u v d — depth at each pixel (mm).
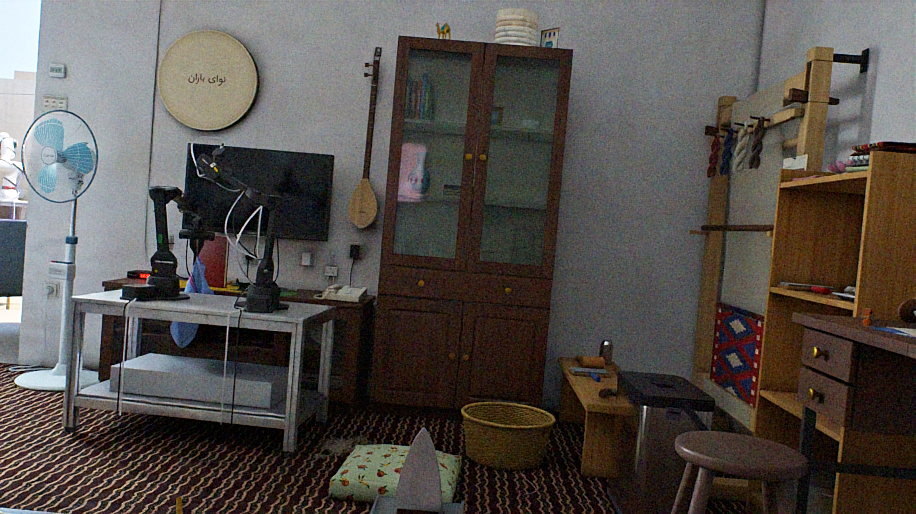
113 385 2936
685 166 3797
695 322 3824
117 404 2804
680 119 3789
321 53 3816
